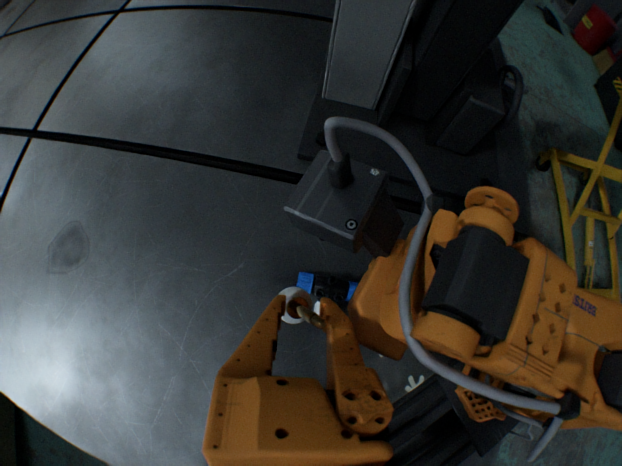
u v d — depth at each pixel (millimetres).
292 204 155
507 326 86
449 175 419
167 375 335
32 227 371
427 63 294
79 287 355
